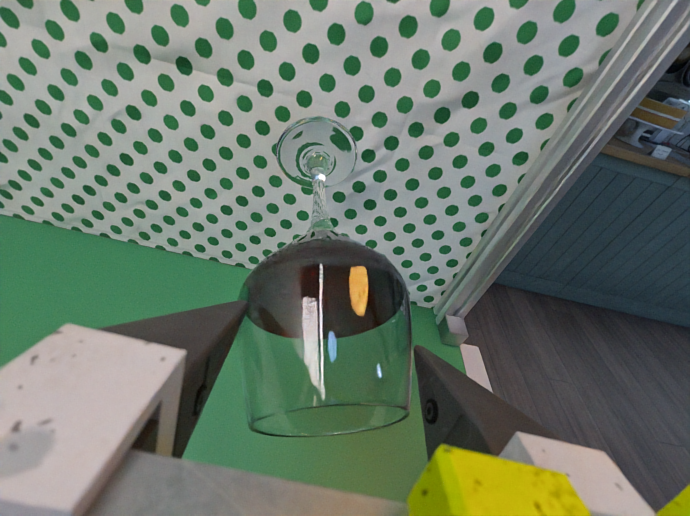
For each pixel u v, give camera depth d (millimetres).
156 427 55
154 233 396
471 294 389
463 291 380
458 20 235
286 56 258
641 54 216
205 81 276
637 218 1555
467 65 253
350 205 347
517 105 269
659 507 1109
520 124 279
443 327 407
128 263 383
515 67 251
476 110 274
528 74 254
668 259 1704
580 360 1577
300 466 265
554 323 1752
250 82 273
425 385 114
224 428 273
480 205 335
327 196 342
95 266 369
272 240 389
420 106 275
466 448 81
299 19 241
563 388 1415
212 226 382
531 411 1284
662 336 1901
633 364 1648
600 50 240
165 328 81
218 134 306
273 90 276
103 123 308
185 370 67
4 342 283
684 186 1427
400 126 288
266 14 241
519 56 246
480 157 301
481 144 293
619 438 1285
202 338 82
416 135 292
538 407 1307
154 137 313
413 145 298
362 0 231
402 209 345
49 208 383
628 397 1466
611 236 1635
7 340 285
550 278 1856
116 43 262
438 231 361
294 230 376
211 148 316
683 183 1418
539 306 1838
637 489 1140
